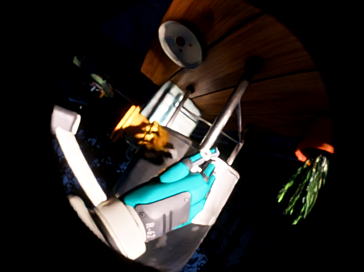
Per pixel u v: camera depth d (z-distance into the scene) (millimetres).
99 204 62
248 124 464
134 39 1669
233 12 177
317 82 188
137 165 244
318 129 226
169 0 895
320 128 223
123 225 57
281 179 2363
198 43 272
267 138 2070
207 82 390
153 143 254
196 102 556
